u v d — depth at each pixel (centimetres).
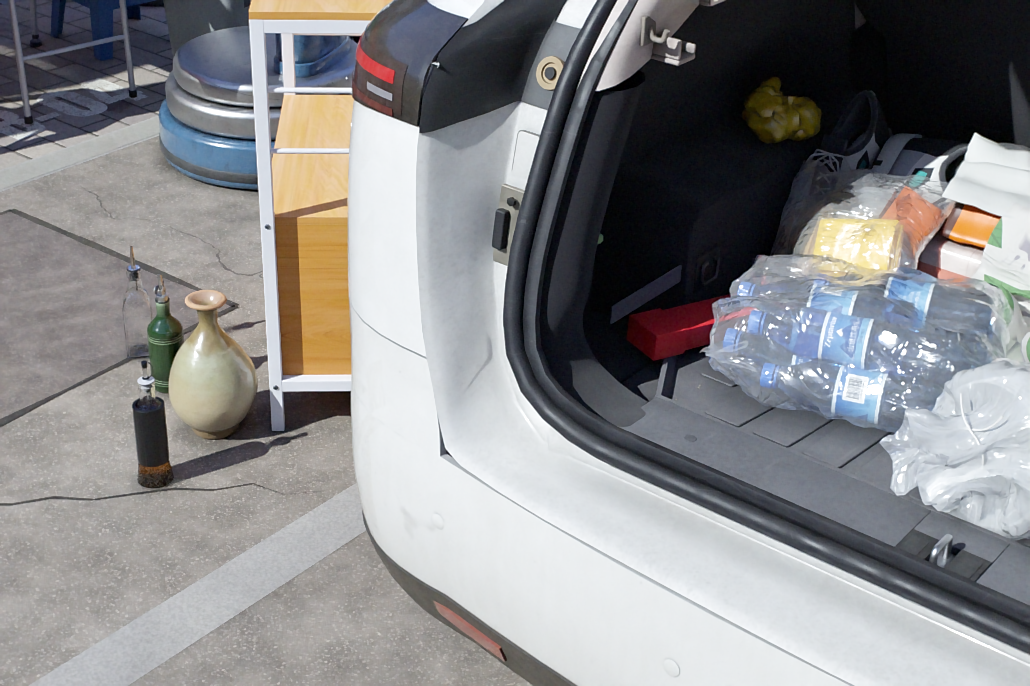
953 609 163.7
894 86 242.8
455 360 197.5
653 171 218.6
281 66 421.0
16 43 449.8
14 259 386.3
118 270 382.7
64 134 456.0
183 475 308.3
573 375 196.2
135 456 313.6
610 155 191.1
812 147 232.9
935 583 165.3
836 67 242.4
